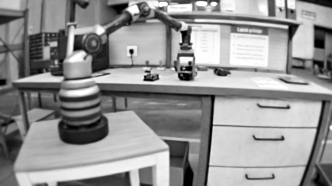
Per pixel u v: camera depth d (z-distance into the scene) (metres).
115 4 15.430
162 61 1.477
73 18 0.920
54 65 1.241
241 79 1.111
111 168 0.518
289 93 0.840
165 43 1.567
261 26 1.406
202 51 1.531
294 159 0.961
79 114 0.567
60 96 0.557
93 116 0.593
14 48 1.647
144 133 0.669
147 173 1.251
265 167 1.007
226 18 1.362
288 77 1.143
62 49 1.202
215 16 1.305
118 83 0.969
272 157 0.980
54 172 0.446
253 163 1.006
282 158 0.972
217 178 1.063
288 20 1.155
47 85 1.052
